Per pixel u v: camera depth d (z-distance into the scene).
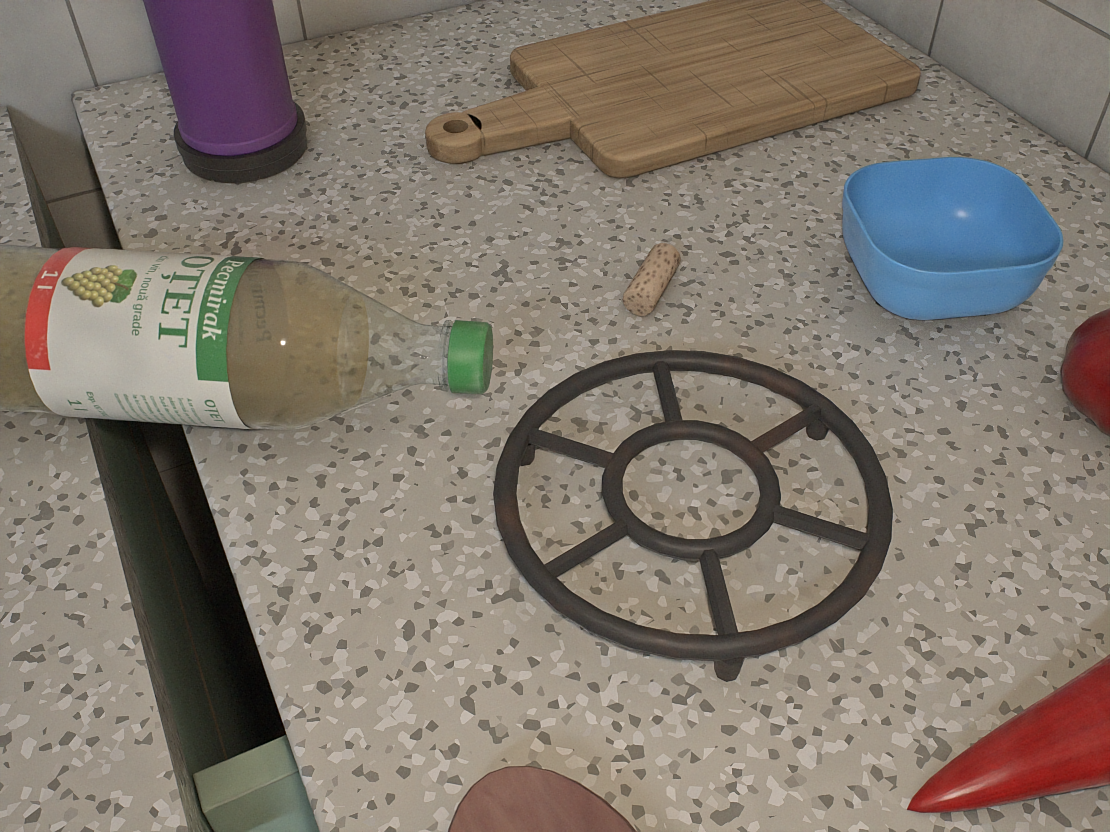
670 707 0.408
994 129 0.693
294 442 0.506
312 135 0.696
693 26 0.763
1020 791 0.371
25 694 0.414
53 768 0.393
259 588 0.448
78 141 0.767
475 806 0.370
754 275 0.591
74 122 0.758
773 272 0.592
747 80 0.709
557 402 0.496
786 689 0.413
